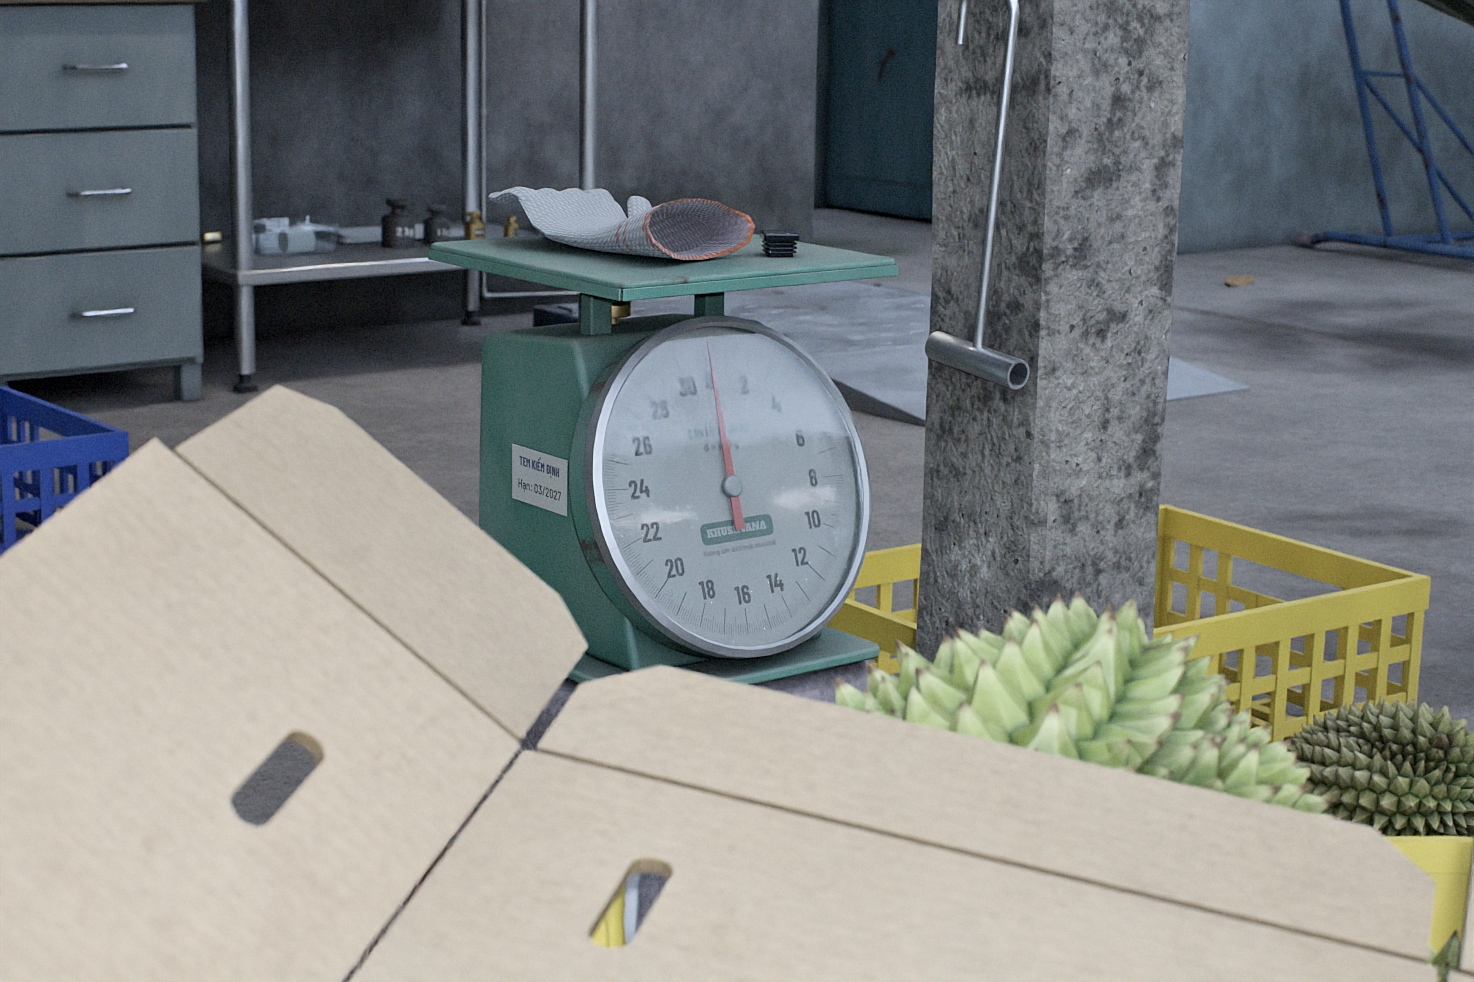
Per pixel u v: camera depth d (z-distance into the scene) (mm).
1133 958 675
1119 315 1841
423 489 841
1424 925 699
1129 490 1882
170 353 4480
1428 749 2271
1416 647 2674
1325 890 710
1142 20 1801
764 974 655
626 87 5705
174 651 682
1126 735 809
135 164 4372
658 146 5790
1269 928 693
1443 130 7544
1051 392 1812
